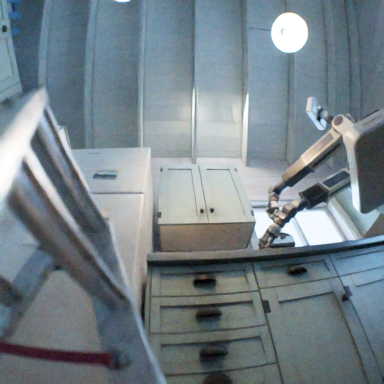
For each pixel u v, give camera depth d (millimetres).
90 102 2555
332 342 721
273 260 1035
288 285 929
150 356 350
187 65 2607
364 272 964
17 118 209
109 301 410
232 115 2793
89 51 2329
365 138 796
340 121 961
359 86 2634
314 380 615
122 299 445
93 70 2519
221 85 2696
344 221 2093
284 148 2944
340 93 2824
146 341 374
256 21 2521
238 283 947
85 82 2380
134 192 1135
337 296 874
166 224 1570
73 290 707
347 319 784
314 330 769
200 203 1740
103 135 2717
